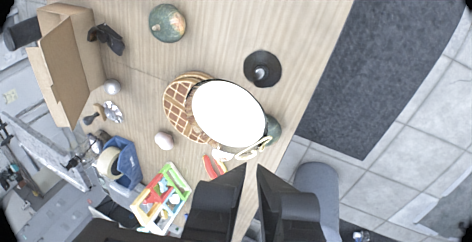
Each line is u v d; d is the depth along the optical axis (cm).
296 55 37.7
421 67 104.2
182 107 50.4
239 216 75.4
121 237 8.3
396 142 132.6
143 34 47.2
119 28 48.7
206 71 46.6
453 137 115.8
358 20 104.6
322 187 143.6
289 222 10.1
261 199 15.1
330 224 123.5
